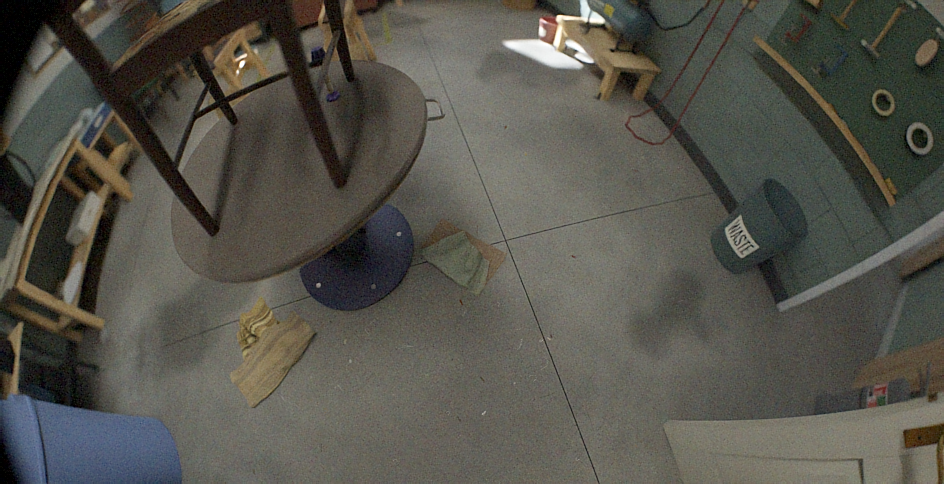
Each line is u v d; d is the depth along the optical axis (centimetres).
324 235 51.5
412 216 130.5
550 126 164.2
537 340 115.8
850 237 85.7
